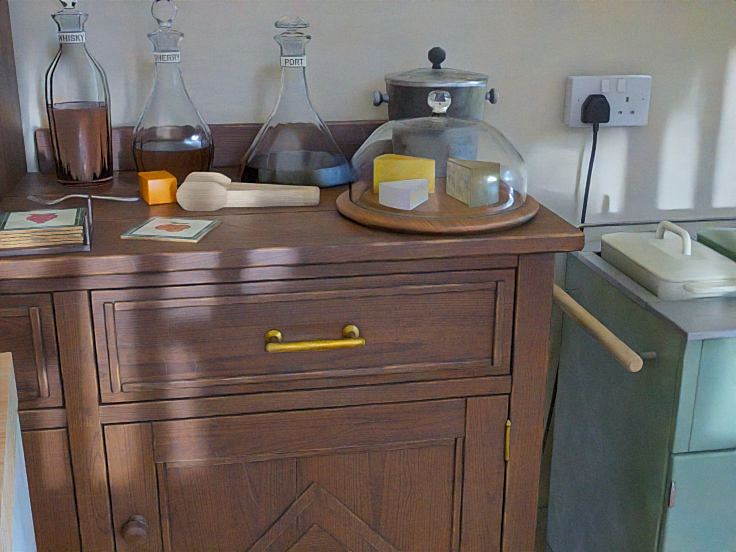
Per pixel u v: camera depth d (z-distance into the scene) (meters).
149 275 1.071
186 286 1.085
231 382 1.127
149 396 1.119
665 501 1.292
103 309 1.075
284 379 1.138
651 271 1.350
